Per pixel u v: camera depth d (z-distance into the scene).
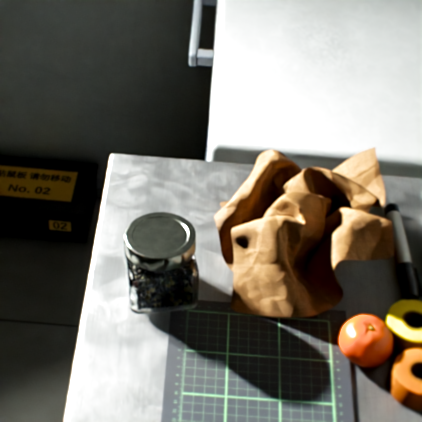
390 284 1.001
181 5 1.972
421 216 1.079
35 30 2.030
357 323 0.909
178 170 1.109
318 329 0.946
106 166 2.287
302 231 0.969
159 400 0.877
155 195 1.076
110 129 2.208
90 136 2.225
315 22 1.401
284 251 0.943
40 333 2.007
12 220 2.169
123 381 0.890
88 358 0.906
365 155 1.040
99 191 2.334
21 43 2.055
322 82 1.293
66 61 2.082
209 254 1.015
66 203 2.160
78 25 2.017
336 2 1.446
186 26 2.007
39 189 2.187
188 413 0.865
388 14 1.431
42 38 2.043
